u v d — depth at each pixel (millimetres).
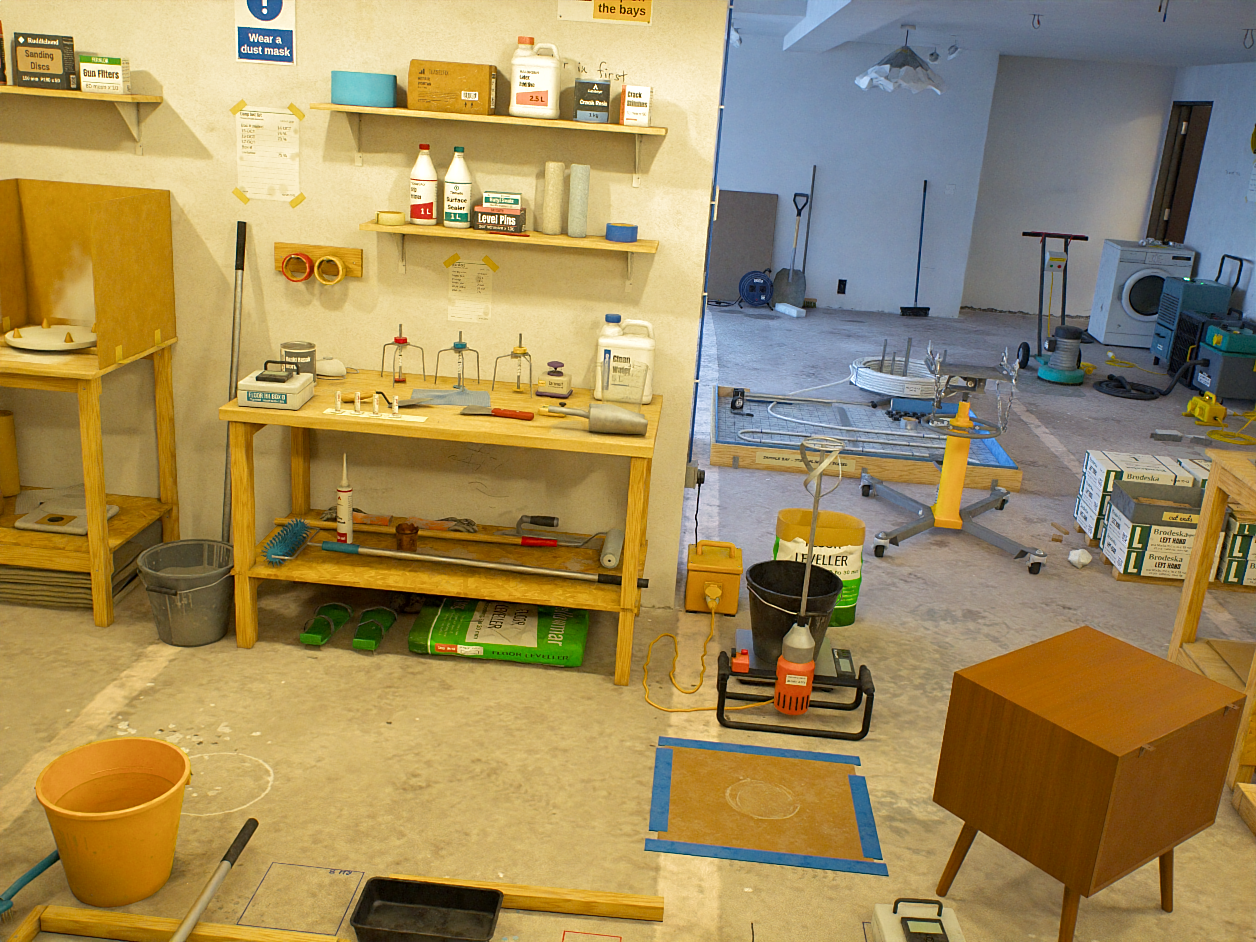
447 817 2990
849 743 3476
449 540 4061
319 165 3911
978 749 2636
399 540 3866
